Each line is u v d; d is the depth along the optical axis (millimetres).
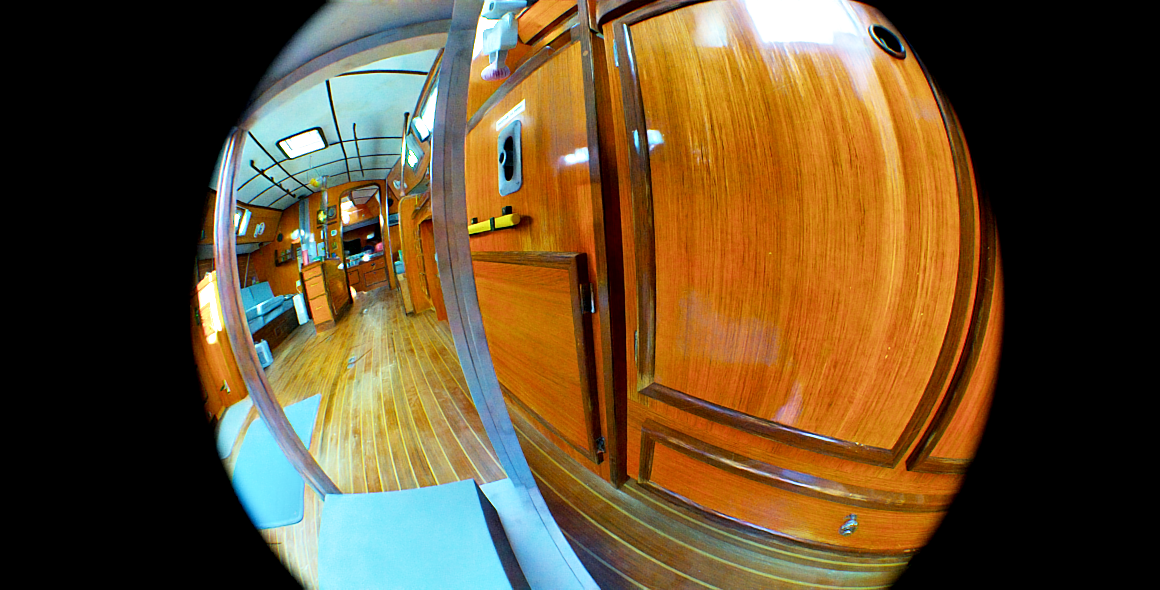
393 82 835
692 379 274
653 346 298
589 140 288
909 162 53
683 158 211
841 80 68
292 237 1613
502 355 664
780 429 198
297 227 1657
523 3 201
